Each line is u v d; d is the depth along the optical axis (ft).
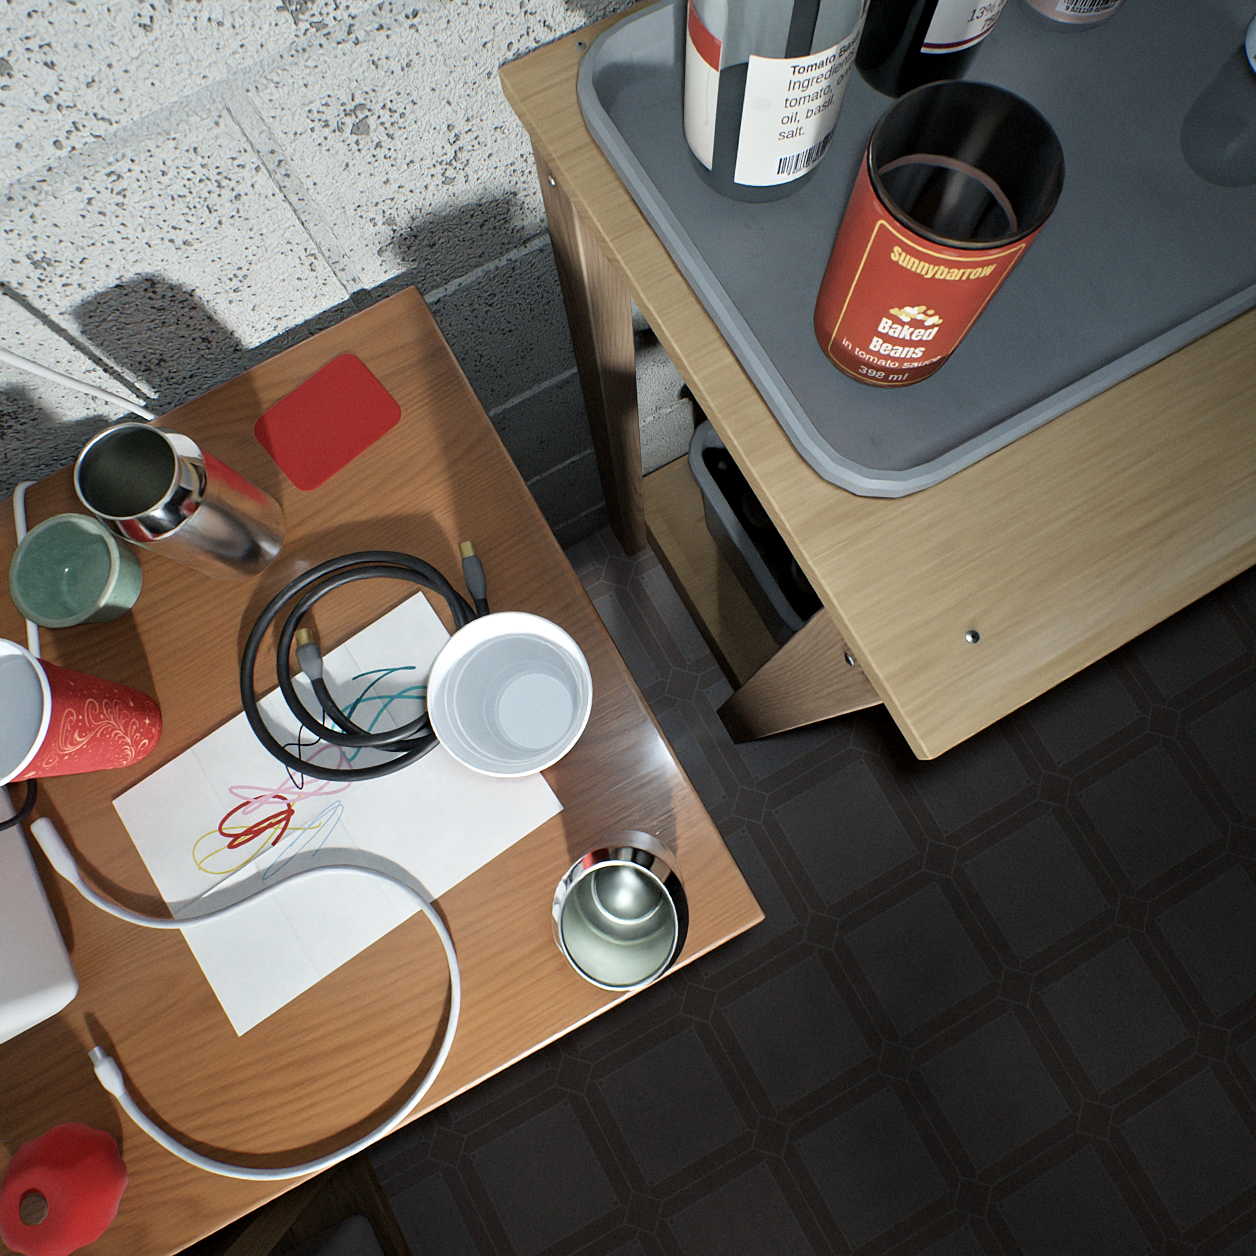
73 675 1.299
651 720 1.503
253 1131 1.378
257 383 1.663
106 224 1.276
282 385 1.661
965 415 1.212
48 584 1.539
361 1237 2.993
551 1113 3.605
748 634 3.552
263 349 1.727
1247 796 3.793
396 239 1.633
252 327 1.651
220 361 1.691
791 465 1.213
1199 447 1.202
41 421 1.576
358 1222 3.055
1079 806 3.808
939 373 1.226
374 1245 3.048
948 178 1.051
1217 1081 3.548
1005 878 3.753
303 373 1.665
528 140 1.573
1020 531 1.183
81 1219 1.258
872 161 0.888
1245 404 1.214
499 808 1.473
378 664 1.532
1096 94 1.321
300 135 1.310
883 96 1.330
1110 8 1.278
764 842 3.818
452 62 1.332
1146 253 1.259
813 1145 3.548
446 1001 1.413
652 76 1.322
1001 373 1.224
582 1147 3.573
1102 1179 3.484
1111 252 1.261
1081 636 1.150
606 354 2.090
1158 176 1.287
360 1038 1.404
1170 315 1.232
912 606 1.165
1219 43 1.337
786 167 1.203
